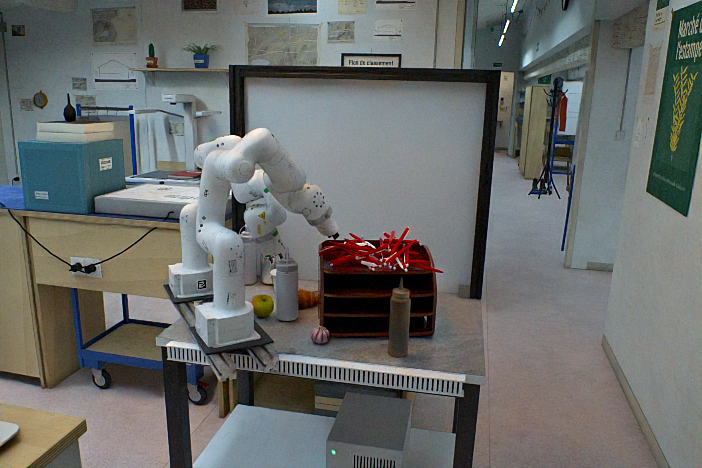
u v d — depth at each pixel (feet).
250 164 4.559
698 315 6.600
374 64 13.374
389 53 13.265
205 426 8.086
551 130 26.463
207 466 6.029
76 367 9.492
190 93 14.587
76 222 8.010
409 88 6.088
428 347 5.124
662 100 8.541
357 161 6.394
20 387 8.920
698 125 7.035
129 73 14.823
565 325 12.044
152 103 14.887
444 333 5.433
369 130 6.283
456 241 6.390
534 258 17.004
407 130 6.201
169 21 14.246
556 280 15.008
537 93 32.109
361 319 5.548
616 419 8.511
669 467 6.995
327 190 6.546
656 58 8.979
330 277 5.580
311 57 13.680
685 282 7.095
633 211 9.707
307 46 13.638
